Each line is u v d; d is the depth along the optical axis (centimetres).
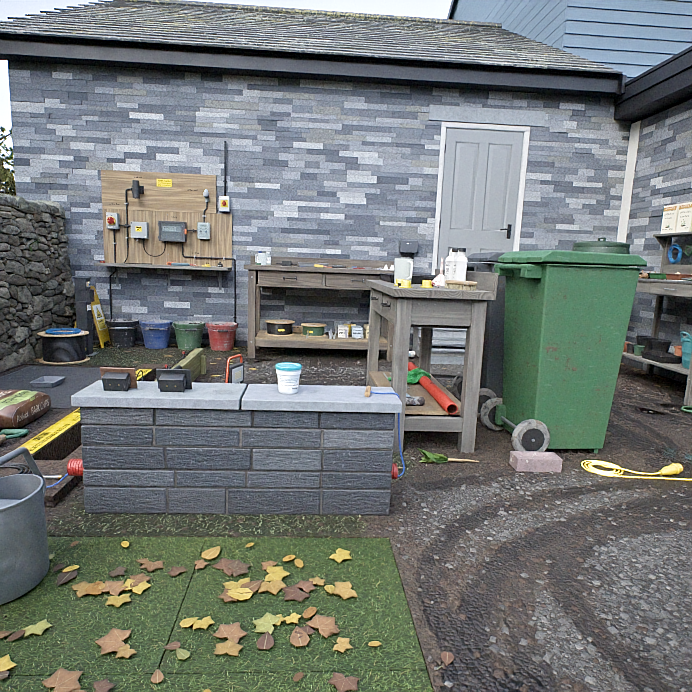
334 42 570.4
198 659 126.1
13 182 710.5
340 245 561.0
